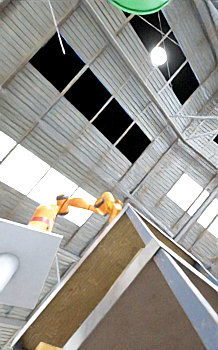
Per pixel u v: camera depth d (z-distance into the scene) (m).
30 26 3.952
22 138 4.386
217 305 0.402
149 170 6.399
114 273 0.686
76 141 5.094
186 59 5.722
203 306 0.194
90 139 5.213
